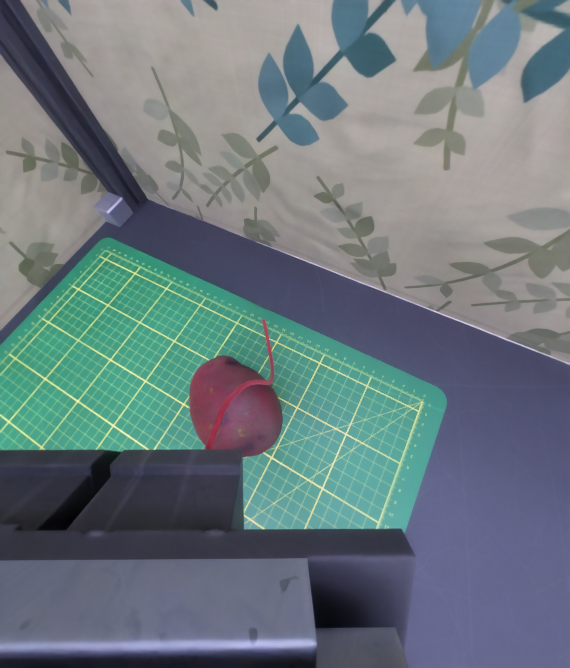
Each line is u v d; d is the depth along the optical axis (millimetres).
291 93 172
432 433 240
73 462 53
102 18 191
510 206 166
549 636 189
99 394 277
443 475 230
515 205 165
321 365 271
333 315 294
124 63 213
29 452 55
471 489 225
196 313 304
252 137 214
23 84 250
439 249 218
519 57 116
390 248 243
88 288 329
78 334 305
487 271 214
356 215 230
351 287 306
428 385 256
